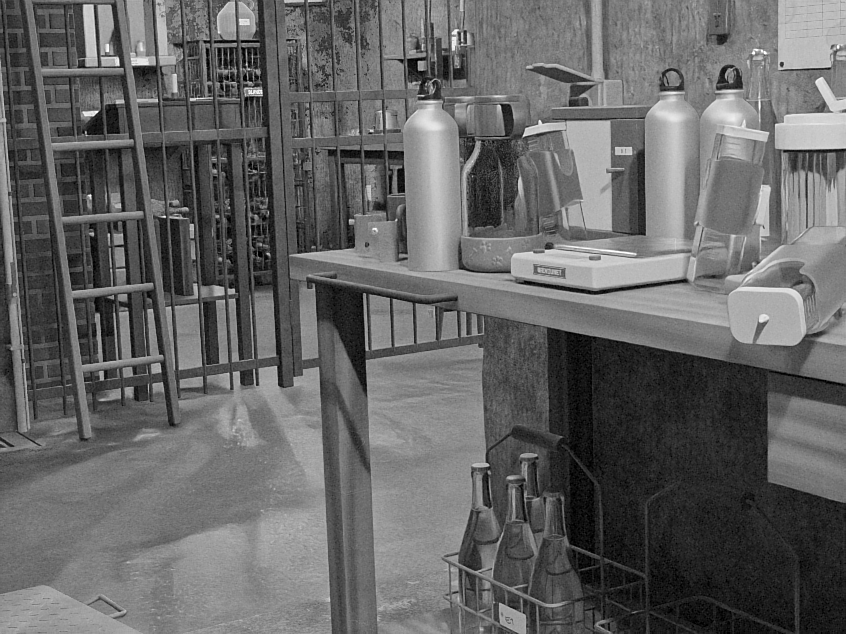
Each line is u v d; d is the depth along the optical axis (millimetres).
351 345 2341
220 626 2913
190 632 2887
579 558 2654
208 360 6097
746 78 2263
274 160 5605
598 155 2319
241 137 5540
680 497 2503
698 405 2438
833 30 2102
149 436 4983
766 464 2316
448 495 4109
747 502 1889
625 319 1647
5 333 5096
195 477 4410
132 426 5149
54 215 4936
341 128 9175
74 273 5720
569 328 1739
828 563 2228
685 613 2528
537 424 2852
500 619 2243
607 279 1762
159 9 8210
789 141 1635
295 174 9034
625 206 2269
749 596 2385
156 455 4707
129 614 3239
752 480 2347
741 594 2401
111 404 5546
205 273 6027
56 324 5706
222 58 8243
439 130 2034
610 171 2255
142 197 5114
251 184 8879
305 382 5842
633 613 2091
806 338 1417
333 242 8532
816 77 2143
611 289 1812
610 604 2559
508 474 2959
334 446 2363
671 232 2091
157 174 8542
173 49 8511
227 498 4163
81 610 3133
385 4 8875
